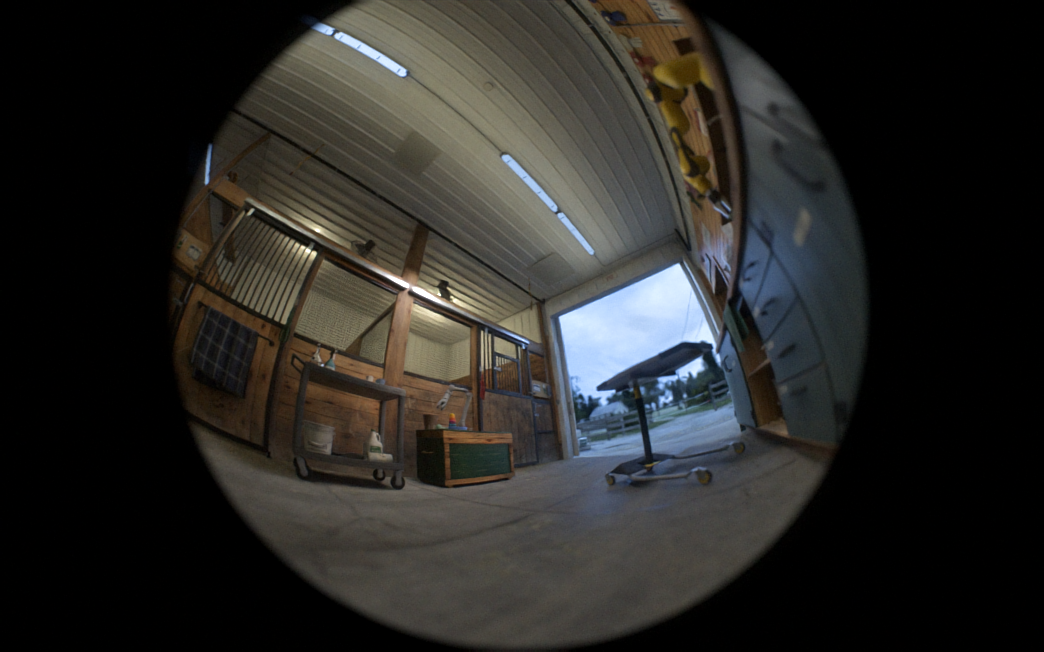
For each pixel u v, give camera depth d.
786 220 0.303
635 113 2.242
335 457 1.095
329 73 1.284
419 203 3.367
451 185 3.203
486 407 3.270
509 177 3.190
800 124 0.104
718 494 0.510
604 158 2.923
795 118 0.106
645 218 3.899
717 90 0.245
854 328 0.125
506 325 6.540
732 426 1.970
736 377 1.336
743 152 0.340
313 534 0.308
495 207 3.630
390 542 0.457
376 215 3.406
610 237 4.305
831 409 0.189
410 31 1.192
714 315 3.349
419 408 2.552
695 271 3.832
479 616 0.165
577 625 0.124
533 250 4.514
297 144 1.851
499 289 5.456
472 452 1.996
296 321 1.736
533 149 2.828
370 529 0.518
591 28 1.050
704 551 0.227
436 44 1.434
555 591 0.254
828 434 0.177
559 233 4.187
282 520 0.280
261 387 1.187
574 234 4.058
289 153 1.995
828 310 0.219
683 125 0.726
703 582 0.122
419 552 0.432
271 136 1.599
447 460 1.755
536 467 3.214
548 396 4.720
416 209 3.472
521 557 0.450
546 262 4.760
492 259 4.639
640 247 4.554
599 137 2.658
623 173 3.139
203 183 1.247
